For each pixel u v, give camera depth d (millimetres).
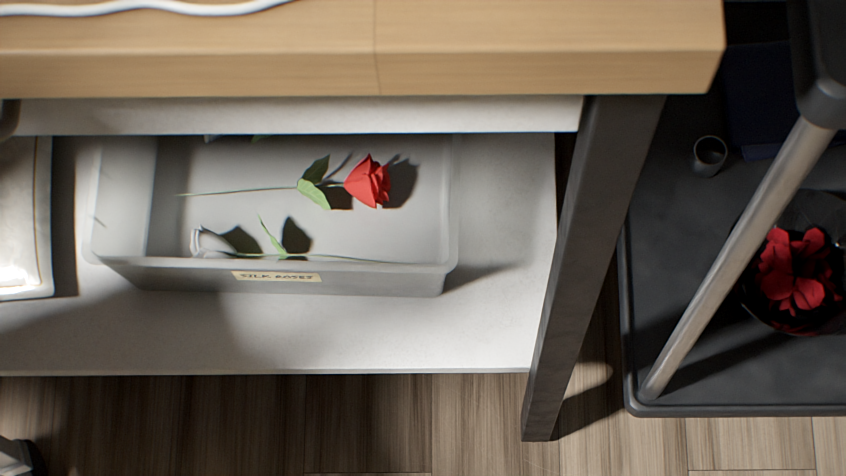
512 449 1315
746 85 1223
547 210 1176
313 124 589
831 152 1209
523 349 1136
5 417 1328
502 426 1322
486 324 1143
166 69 464
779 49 1233
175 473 1309
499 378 1338
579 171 630
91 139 1200
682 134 1216
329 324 1144
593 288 797
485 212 1176
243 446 1317
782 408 1124
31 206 1121
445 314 1146
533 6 456
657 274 1173
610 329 1353
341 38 453
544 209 1176
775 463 1309
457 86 479
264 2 452
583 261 746
